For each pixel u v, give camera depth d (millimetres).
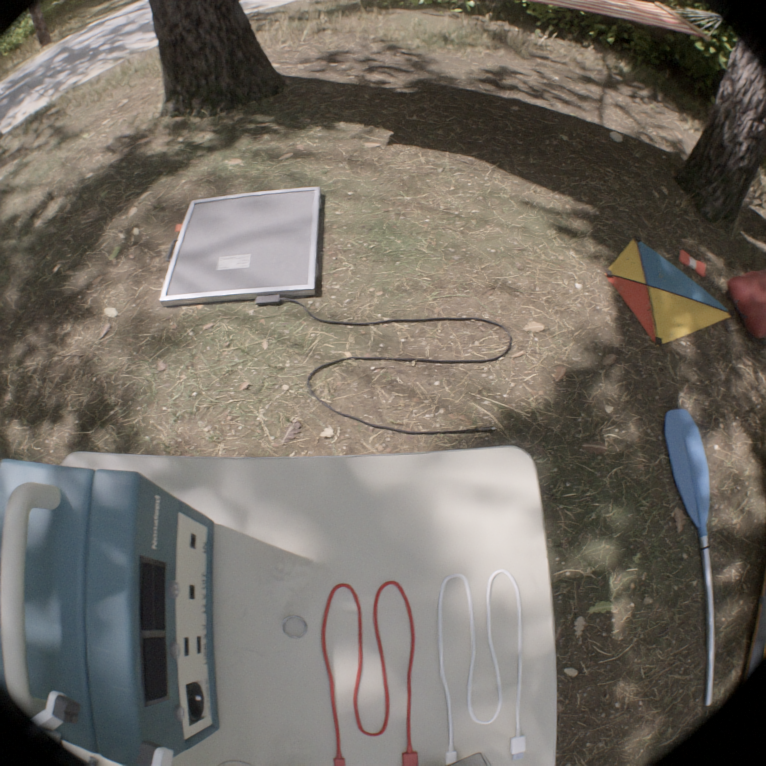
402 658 381
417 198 1752
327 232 1660
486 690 356
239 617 402
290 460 494
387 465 490
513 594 411
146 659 235
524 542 440
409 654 383
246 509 464
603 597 984
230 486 477
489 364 1363
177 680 273
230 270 1531
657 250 1645
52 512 270
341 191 1788
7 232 1844
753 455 1144
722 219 1810
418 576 427
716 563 977
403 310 1468
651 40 3014
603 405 1282
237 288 1487
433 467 488
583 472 1174
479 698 352
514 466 485
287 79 2448
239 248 1586
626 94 2574
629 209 1778
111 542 263
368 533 452
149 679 229
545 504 1137
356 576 428
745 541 994
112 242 1697
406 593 418
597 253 1616
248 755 313
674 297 1497
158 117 2218
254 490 475
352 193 1779
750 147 1360
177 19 1665
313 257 1540
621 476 1160
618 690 819
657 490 1129
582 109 2309
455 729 333
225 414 1283
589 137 2109
